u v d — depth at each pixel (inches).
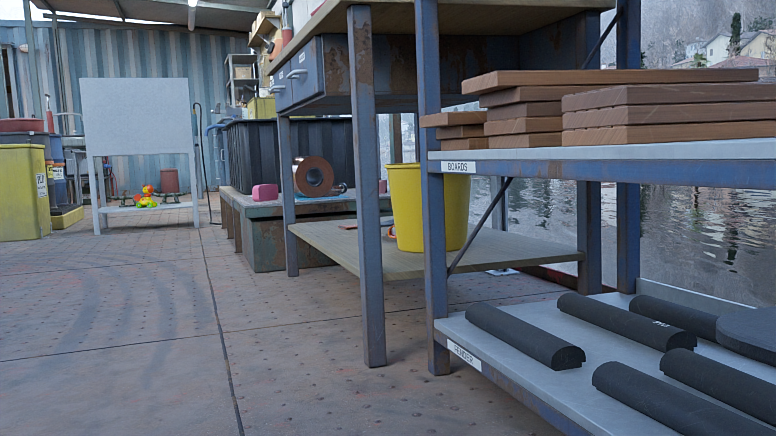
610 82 40.60
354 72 55.91
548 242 73.00
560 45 66.97
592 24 62.62
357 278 100.49
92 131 174.19
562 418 36.73
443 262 55.34
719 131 32.23
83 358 66.05
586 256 64.98
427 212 54.63
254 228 108.09
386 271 59.71
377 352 58.85
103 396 55.10
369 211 57.38
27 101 342.19
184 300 90.79
